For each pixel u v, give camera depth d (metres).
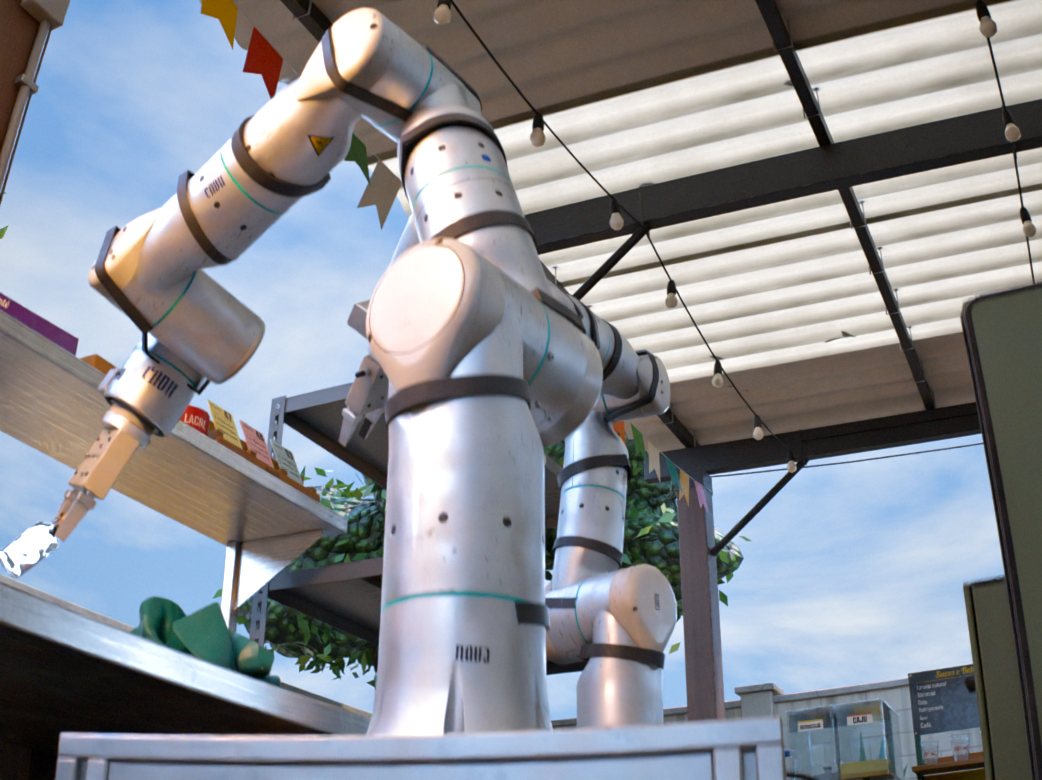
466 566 0.847
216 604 1.432
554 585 1.795
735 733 0.651
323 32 3.303
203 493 2.070
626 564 9.232
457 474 0.880
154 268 1.324
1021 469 0.709
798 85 3.428
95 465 1.394
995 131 3.421
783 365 5.173
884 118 3.663
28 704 1.409
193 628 1.398
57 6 2.160
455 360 0.919
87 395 1.725
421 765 0.684
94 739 0.731
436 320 0.928
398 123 1.253
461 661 0.813
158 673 1.239
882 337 4.965
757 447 5.696
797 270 4.521
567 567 1.793
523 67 3.532
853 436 5.497
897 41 3.350
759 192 3.709
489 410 0.907
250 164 1.264
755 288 4.613
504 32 3.394
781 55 3.315
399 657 0.831
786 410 5.601
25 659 1.185
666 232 4.290
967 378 5.245
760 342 5.039
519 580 0.859
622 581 1.688
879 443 5.423
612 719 1.611
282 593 2.442
